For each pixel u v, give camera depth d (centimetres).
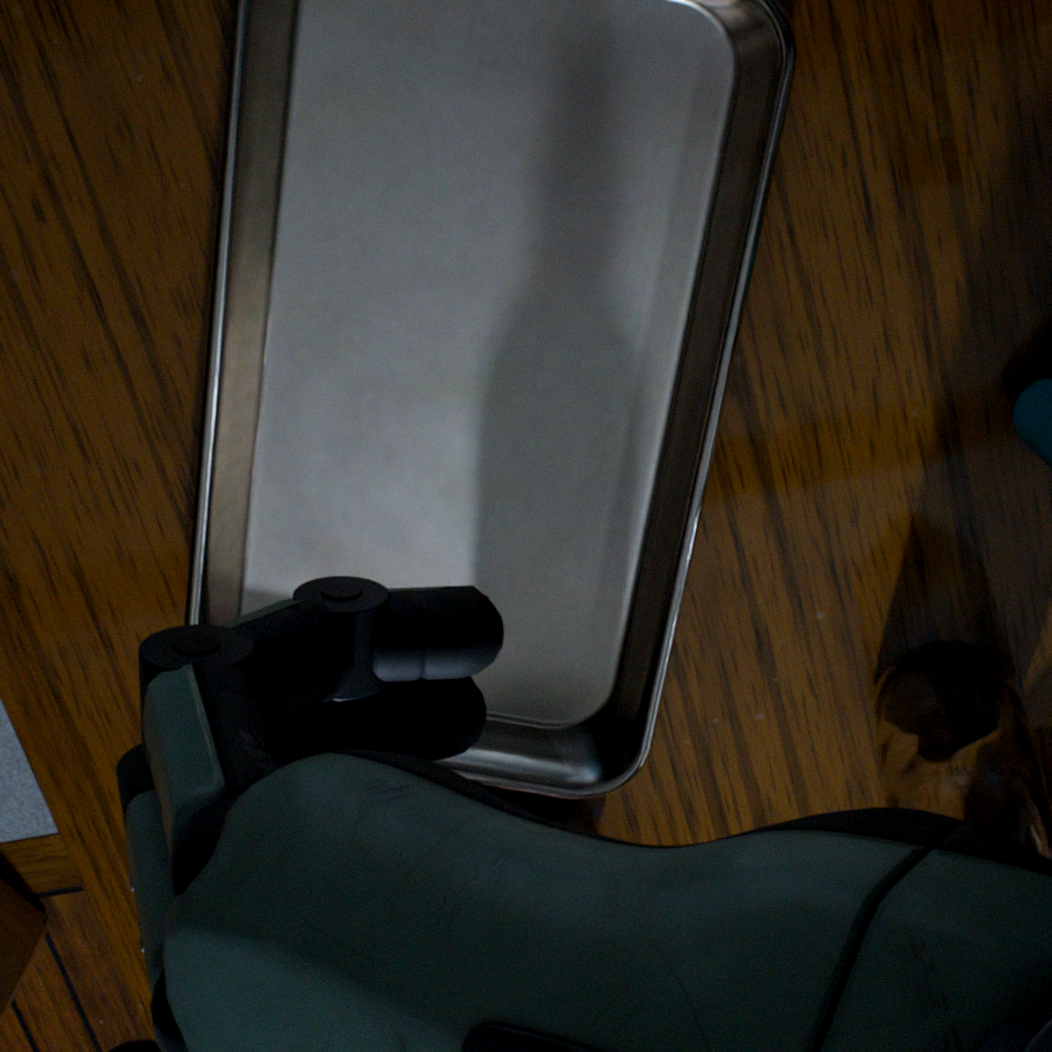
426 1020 19.4
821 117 45.2
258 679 25.9
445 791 20.7
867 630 51.0
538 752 52.2
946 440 48.5
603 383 48.5
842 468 49.1
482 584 51.3
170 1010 22.1
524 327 48.0
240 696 24.4
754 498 49.6
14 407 50.3
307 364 48.9
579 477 49.7
